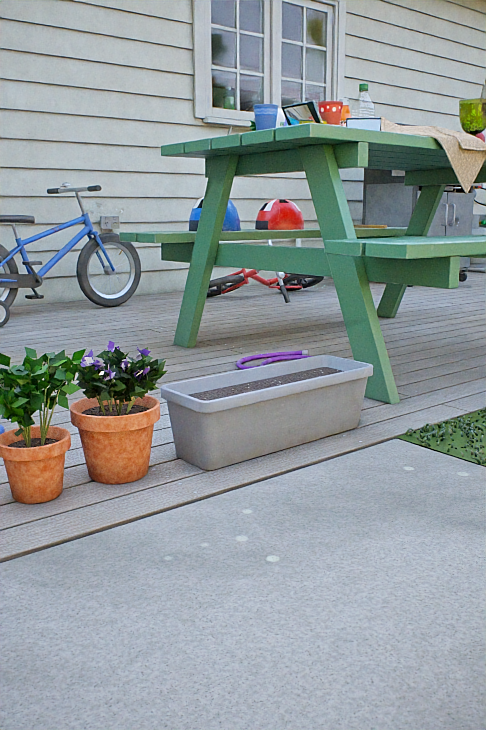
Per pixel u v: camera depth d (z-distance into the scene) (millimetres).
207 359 2331
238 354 2412
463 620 827
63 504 1168
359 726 655
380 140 1832
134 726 655
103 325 3050
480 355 2387
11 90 3490
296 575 935
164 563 969
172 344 2599
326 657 760
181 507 1155
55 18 3558
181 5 4011
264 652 769
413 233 3056
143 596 884
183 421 1335
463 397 1849
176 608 857
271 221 2759
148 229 4145
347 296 1843
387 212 4645
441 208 4605
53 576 933
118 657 760
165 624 823
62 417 1669
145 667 743
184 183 4245
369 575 934
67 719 664
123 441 1224
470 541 1029
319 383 1437
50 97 3623
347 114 2527
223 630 811
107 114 3837
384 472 1308
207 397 1366
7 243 3617
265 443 1393
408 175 2984
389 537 1044
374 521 1099
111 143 3883
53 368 1196
